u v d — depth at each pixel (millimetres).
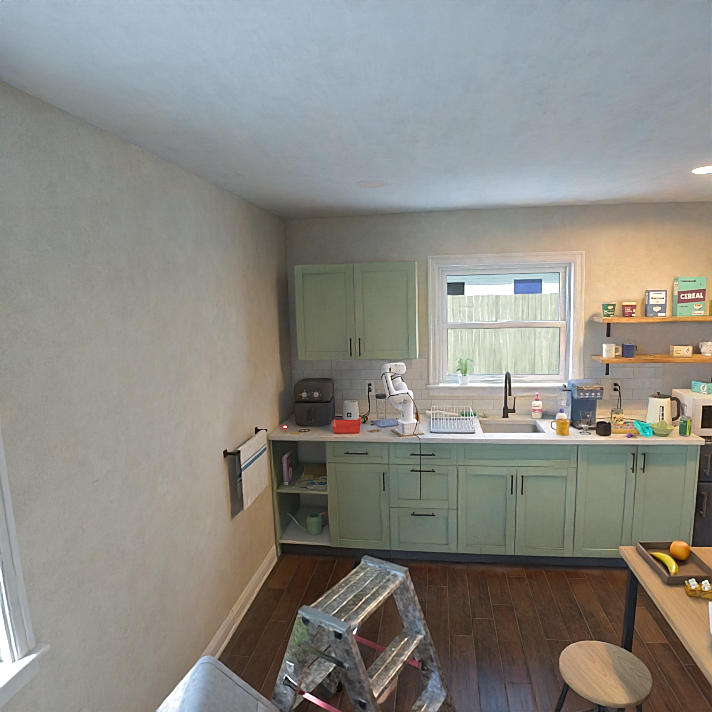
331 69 1282
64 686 1417
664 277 3363
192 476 2271
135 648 1787
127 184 1789
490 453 3108
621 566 3131
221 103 1480
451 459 3145
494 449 3101
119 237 1746
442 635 2563
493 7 1003
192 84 1335
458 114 1637
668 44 1145
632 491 2987
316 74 1309
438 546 3235
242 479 2676
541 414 3502
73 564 1487
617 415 3239
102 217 1651
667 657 2291
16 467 1285
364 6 994
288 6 984
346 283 3399
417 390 3738
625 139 1913
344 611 1641
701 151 2066
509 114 1641
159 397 2005
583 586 2938
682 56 1205
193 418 2291
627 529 3021
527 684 2191
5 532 1229
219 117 1596
